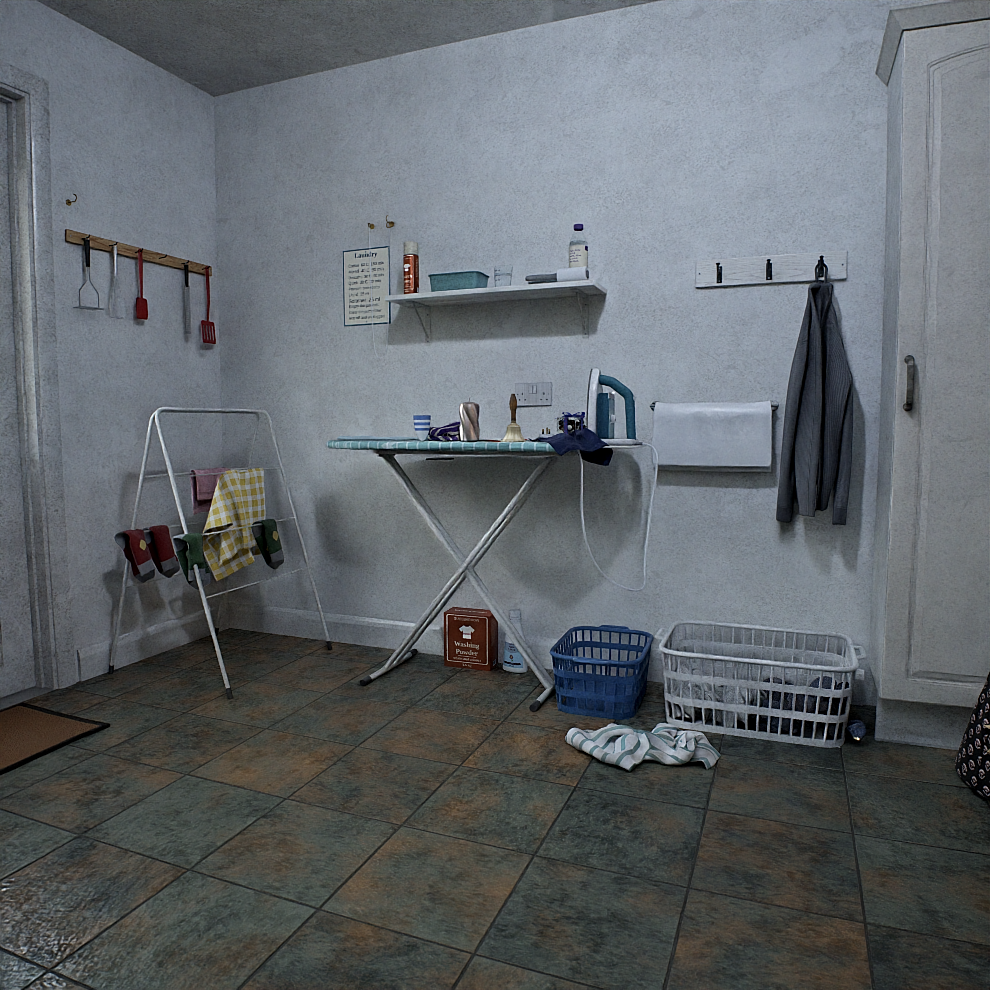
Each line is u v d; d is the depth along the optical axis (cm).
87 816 173.1
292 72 298.4
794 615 248.8
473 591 292.9
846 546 240.9
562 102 262.9
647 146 253.3
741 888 146.2
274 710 240.8
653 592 266.2
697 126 246.6
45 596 254.7
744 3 237.5
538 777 194.8
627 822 172.0
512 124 270.5
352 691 258.6
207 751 209.8
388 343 297.5
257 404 324.3
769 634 252.4
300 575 323.6
